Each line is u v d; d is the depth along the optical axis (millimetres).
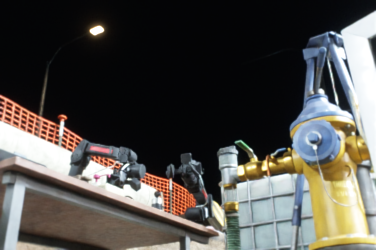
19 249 2227
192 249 3864
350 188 1705
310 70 2821
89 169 3391
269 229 2954
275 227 2916
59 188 1094
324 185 1606
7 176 974
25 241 1578
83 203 1156
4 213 952
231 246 1896
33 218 1389
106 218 1419
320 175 1753
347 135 1823
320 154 1672
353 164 1764
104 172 3553
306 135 1719
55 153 3114
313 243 1659
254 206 3075
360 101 669
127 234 1660
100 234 1645
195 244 3991
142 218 1377
